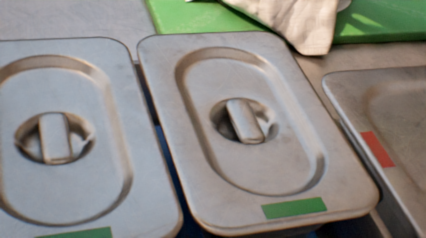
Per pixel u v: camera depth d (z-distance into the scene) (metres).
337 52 0.685
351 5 0.747
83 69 0.436
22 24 0.628
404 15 0.750
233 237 0.373
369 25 0.718
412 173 0.463
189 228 0.428
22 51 0.433
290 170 0.397
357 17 0.727
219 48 0.478
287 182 0.389
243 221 0.350
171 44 0.470
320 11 0.671
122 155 0.379
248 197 0.364
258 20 0.665
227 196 0.362
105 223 0.333
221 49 0.479
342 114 0.493
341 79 0.529
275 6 0.654
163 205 0.349
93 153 0.380
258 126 0.422
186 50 0.467
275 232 0.377
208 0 0.700
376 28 0.715
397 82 0.541
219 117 0.435
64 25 0.638
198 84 0.449
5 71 0.419
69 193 0.353
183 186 0.363
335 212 0.367
